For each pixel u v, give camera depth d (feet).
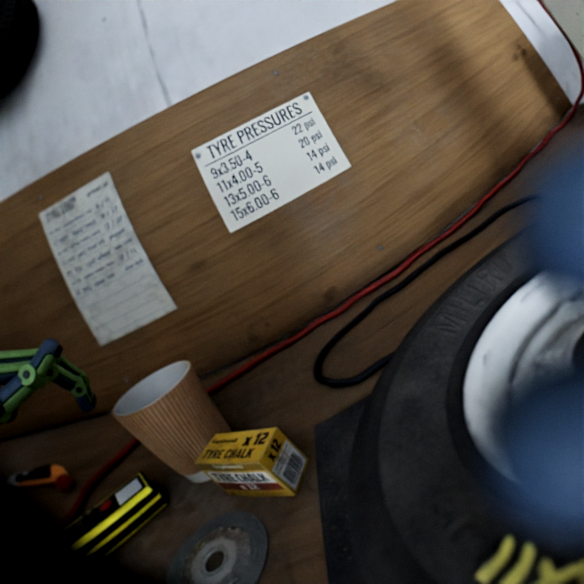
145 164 1.479
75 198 1.253
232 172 1.610
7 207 1.039
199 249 1.390
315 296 1.448
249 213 1.546
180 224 1.414
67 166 1.305
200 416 0.505
